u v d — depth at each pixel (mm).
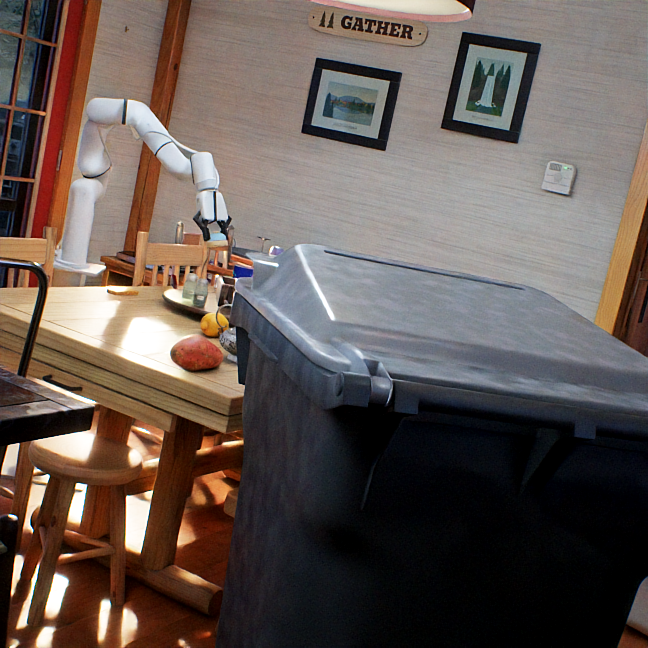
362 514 1702
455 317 1995
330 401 1567
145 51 5659
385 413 1572
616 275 4654
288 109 5466
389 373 1642
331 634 1775
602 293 4688
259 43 5536
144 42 5633
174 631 2957
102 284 5611
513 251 4903
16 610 2878
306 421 1809
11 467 3886
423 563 1758
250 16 5556
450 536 1759
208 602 3050
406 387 1557
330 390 1574
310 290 1939
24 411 1513
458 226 5032
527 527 1798
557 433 1688
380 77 5175
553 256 4810
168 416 2645
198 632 2981
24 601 2938
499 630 1838
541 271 4841
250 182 5601
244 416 2227
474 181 4982
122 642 2833
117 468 2812
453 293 2174
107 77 5465
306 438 1799
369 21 5195
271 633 1879
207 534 3700
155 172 5855
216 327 3165
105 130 3794
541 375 1881
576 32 4714
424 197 5112
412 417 1669
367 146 5227
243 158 5616
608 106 4659
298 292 1971
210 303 3547
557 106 4771
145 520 3702
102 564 3256
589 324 2225
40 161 5214
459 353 1833
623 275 4639
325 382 1601
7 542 1799
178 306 3419
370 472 1682
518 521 1789
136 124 3694
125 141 5713
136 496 3910
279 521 1898
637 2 4578
